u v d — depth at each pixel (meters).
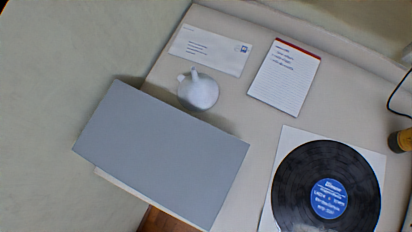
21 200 0.350
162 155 0.378
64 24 0.305
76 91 0.394
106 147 0.385
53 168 0.411
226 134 0.385
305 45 0.605
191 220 0.349
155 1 0.504
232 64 0.592
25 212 0.368
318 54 0.596
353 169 0.506
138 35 0.505
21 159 0.325
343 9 0.472
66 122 0.400
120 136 0.390
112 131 0.393
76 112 0.417
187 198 0.358
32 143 0.337
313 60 0.583
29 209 0.377
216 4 0.620
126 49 0.486
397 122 0.537
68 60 0.345
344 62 0.588
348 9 0.465
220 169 0.369
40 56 0.290
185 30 0.626
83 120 0.447
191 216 0.351
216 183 0.363
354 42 0.526
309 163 0.514
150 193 0.362
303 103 0.558
